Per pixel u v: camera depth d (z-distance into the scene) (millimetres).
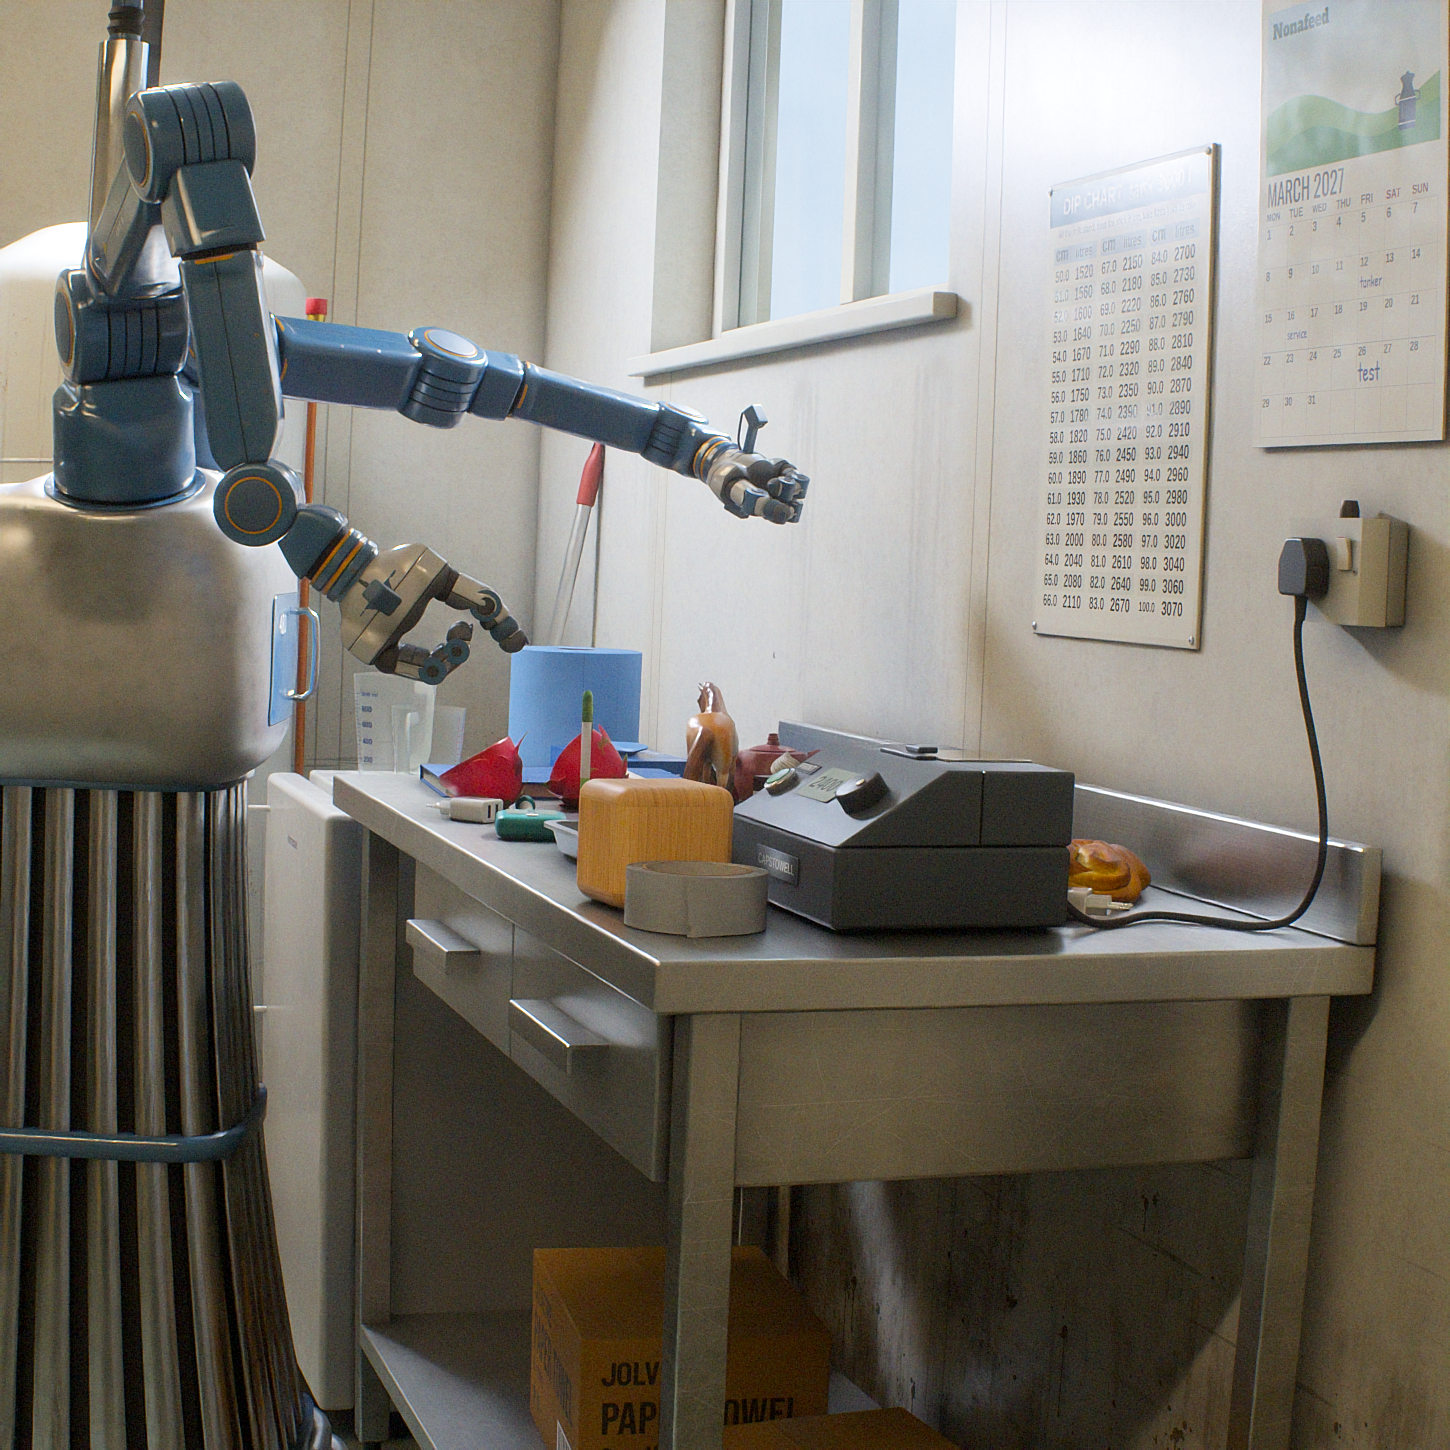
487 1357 2991
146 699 2313
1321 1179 2054
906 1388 2902
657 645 3919
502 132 4589
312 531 1994
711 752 2547
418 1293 3230
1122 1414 2379
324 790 3551
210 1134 2398
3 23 4287
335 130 4493
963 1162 1929
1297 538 1990
